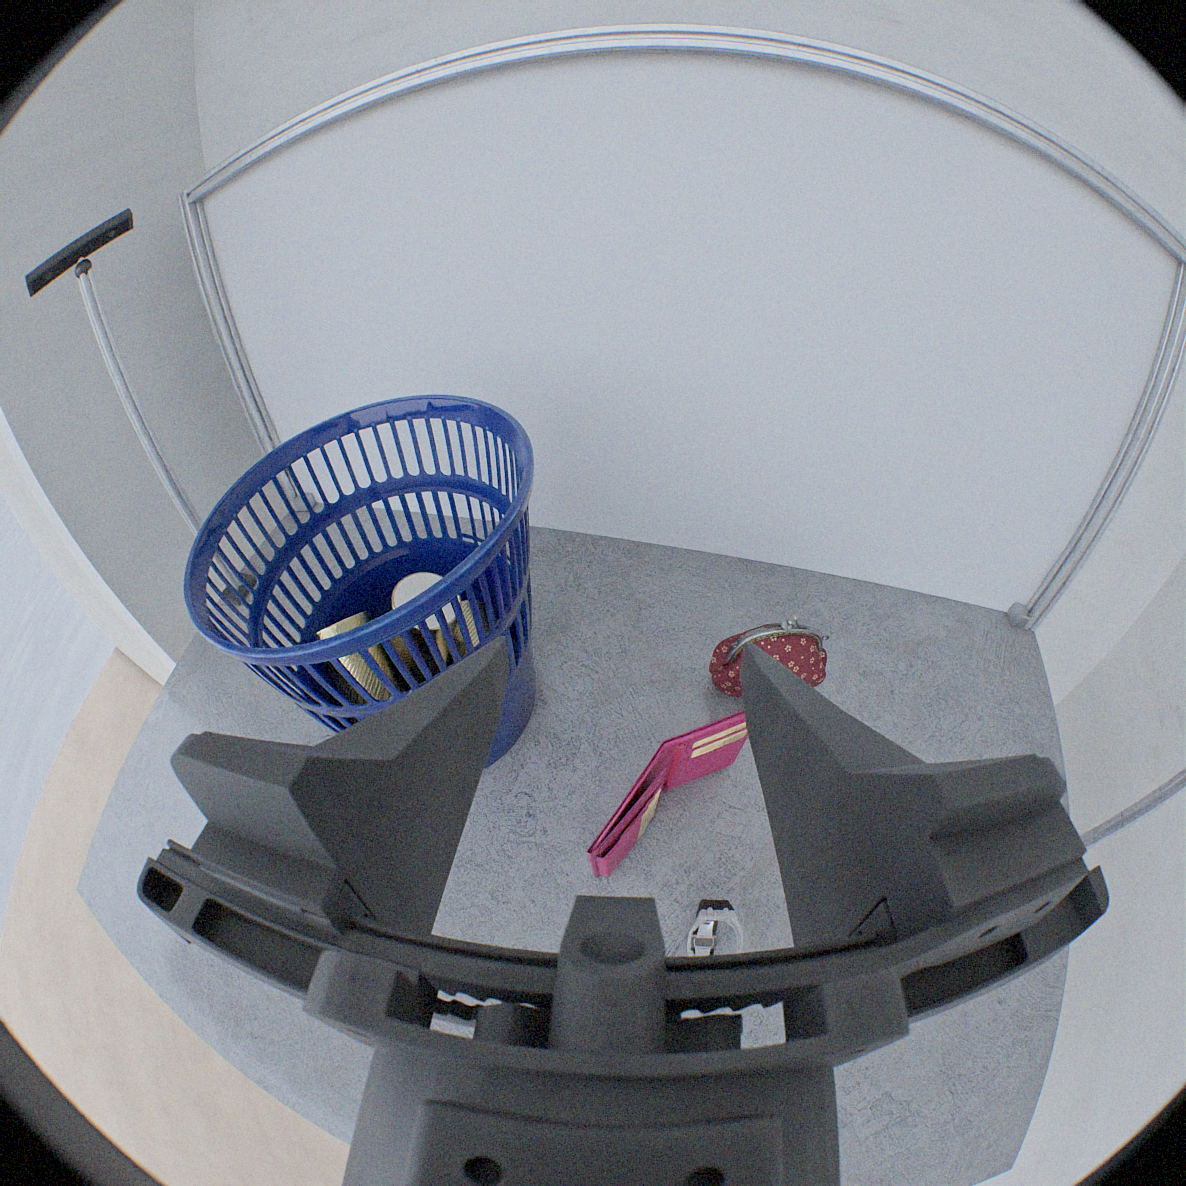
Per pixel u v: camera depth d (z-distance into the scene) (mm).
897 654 560
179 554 664
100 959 620
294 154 323
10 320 178
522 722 509
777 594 635
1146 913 242
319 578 699
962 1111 160
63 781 1040
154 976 276
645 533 696
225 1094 473
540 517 726
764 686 104
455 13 219
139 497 550
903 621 592
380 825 69
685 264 401
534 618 629
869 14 128
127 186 254
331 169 348
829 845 72
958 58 122
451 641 308
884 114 204
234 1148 329
